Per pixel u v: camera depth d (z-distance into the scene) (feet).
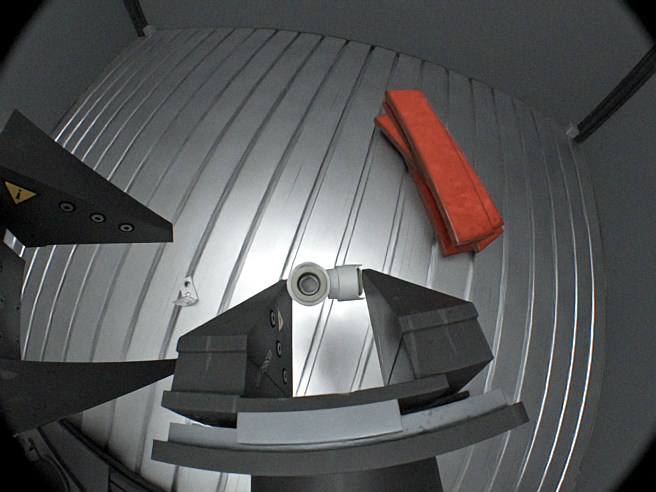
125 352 0.850
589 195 1.319
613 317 0.968
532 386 0.891
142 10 1.416
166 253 0.991
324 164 1.233
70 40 0.982
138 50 1.536
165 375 0.262
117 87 1.357
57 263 0.910
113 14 1.216
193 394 0.189
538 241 1.145
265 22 1.566
